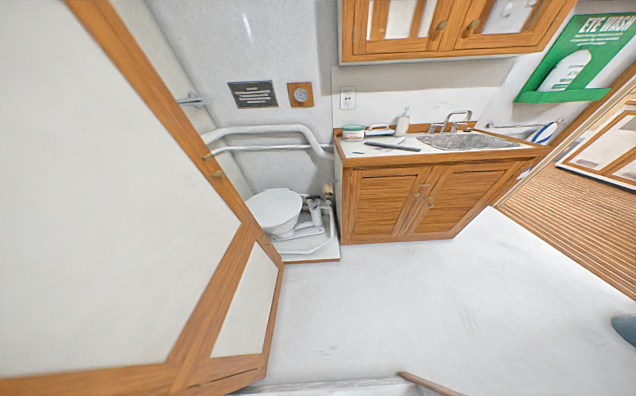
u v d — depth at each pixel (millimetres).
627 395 586
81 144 220
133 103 288
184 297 348
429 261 1061
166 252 320
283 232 986
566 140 1011
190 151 395
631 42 712
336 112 867
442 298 876
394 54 606
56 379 180
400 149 726
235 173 1043
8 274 162
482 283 932
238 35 642
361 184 756
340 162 728
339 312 842
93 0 243
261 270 737
